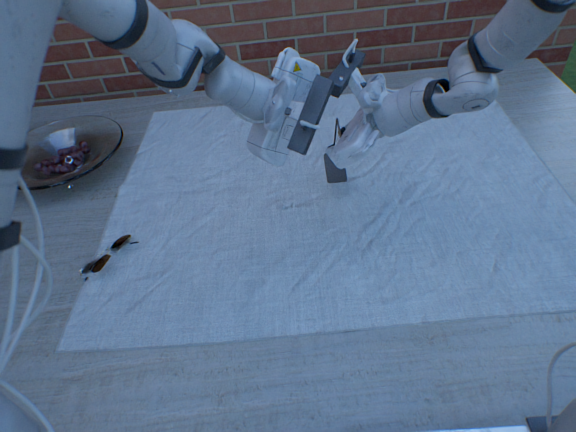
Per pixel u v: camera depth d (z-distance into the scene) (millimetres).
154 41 510
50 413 700
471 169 1048
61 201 1106
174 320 808
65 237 1005
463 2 1385
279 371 717
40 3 326
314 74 776
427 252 872
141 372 738
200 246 942
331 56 1492
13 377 754
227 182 1098
